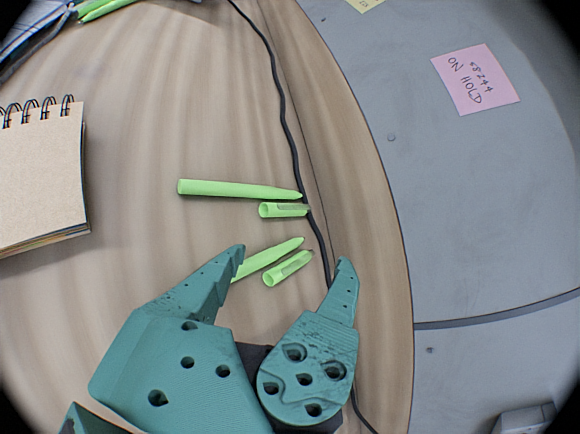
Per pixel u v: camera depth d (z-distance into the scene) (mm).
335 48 205
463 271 134
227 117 166
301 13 233
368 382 199
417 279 167
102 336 60
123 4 74
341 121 217
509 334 87
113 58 83
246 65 207
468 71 105
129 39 92
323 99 230
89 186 74
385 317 191
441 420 112
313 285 197
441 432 104
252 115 192
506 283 100
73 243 62
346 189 221
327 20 203
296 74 256
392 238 187
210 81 158
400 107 166
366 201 205
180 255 111
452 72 118
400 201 179
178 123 127
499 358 88
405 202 175
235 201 153
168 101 122
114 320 69
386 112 177
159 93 116
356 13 171
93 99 75
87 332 55
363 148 202
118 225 85
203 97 149
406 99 160
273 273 147
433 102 141
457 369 121
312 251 210
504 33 56
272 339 142
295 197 198
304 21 232
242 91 190
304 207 197
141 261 91
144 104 106
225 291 85
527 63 52
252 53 226
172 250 107
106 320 66
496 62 79
